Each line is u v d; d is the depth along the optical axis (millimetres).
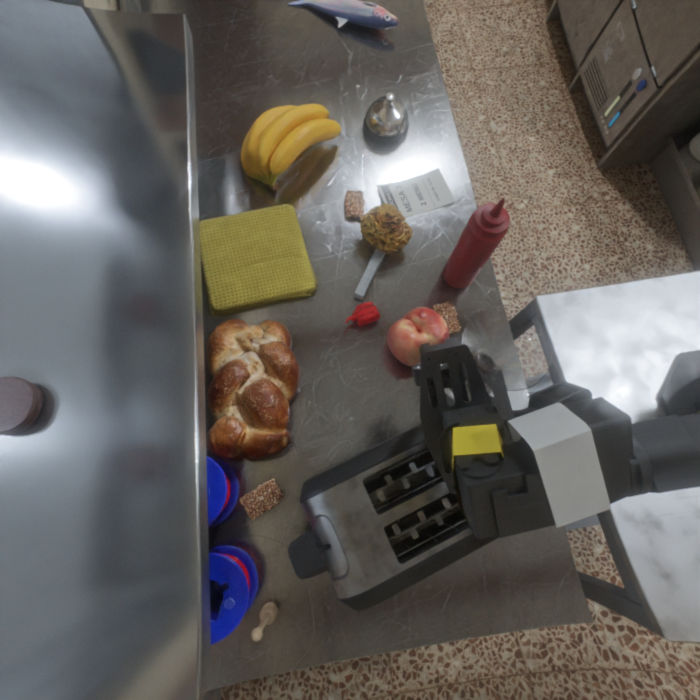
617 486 293
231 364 625
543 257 1823
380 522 464
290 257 746
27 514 467
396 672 1328
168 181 611
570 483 290
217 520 617
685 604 583
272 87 890
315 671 1320
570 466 286
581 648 1373
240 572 530
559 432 285
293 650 574
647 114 1720
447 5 2292
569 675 1351
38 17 691
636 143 1865
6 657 433
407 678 1325
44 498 473
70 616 440
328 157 839
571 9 2063
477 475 294
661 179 1944
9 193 594
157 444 495
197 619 441
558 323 704
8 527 464
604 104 1886
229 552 605
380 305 742
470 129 2032
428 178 829
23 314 539
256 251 747
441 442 378
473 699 1318
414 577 453
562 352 688
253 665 568
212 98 874
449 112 887
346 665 1328
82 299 549
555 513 296
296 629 582
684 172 1800
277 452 619
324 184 818
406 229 737
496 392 381
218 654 570
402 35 952
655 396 670
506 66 2171
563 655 1364
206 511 502
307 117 775
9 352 523
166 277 563
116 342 532
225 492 559
